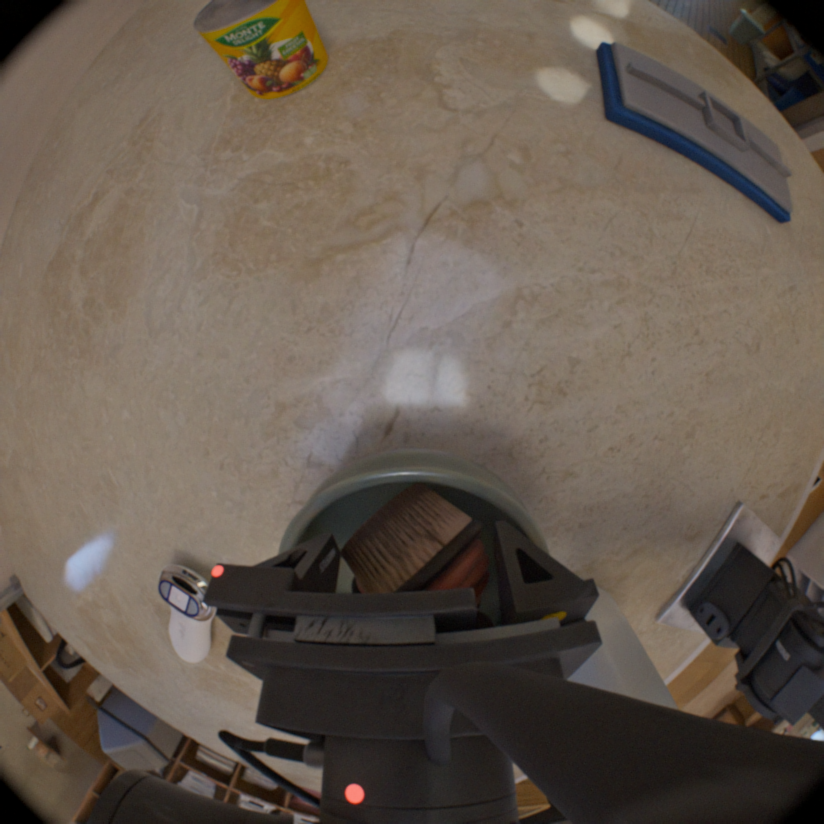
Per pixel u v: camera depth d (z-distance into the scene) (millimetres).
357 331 223
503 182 194
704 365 214
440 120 184
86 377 239
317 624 84
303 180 198
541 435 233
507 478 242
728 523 240
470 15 148
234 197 201
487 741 60
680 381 219
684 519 246
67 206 194
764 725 1003
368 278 215
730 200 175
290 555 123
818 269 171
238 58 117
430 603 85
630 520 247
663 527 248
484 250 207
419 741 57
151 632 319
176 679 347
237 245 210
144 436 248
